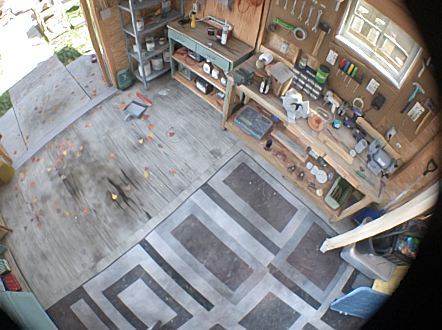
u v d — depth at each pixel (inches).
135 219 87.48
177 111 115.54
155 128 110.28
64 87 127.38
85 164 100.03
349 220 83.35
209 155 102.67
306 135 67.12
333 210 79.28
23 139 107.49
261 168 98.86
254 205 90.16
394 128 54.46
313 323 59.42
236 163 100.33
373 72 55.44
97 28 91.13
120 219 87.26
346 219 83.80
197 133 108.70
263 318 64.27
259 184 94.95
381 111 56.76
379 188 55.03
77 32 163.31
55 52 148.42
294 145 93.30
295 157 92.80
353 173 58.52
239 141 106.35
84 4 80.30
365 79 56.32
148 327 63.21
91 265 76.10
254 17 77.19
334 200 75.78
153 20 100.69
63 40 158.53
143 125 111.24
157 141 106.52
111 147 104.87
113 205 90.28
